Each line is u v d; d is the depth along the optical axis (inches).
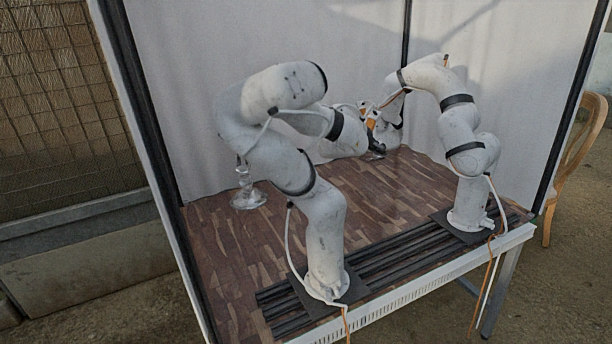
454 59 52.03
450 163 37.66
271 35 49.22
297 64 23.68
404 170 59.66
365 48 57.61
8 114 52.00
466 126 34.88
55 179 59.09
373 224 46.73
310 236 31.15
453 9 49.60
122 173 63.98
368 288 35.11
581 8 35.25
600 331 59.99
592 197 96.91
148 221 71.23
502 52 44.92
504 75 45.65
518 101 44.52
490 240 42.55
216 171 54.77
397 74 42.78
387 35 58.34
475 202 40.48
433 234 42.40
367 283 36.01
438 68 37.01
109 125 59.40
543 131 42.69
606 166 111.91
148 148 18.45
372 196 52.90
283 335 31.95
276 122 55.43
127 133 61.34
